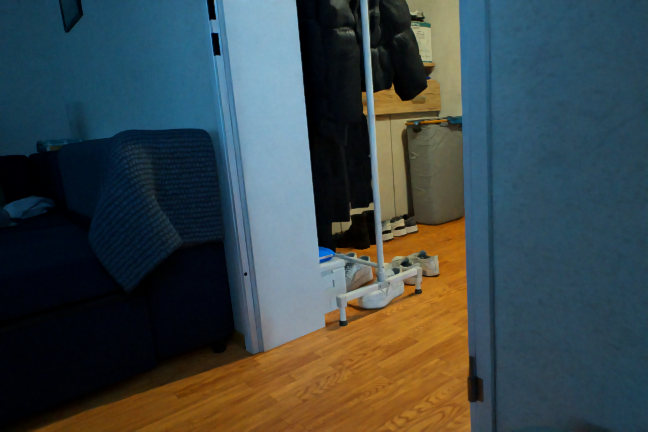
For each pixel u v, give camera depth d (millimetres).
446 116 3118
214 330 1507
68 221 1987
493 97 708
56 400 1237
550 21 623
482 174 734
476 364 814
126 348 1338
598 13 577
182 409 1255
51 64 3132
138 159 1249
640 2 541
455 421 1105
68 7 2569
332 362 1437
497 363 793
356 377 1339
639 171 574
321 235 2236
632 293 606
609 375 649
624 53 563
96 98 2524
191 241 1394
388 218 3273
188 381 1400
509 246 734
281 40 1470
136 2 1795
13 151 3047
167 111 1754
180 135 1361
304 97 1546
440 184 3133
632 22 551
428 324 1646
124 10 1917
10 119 3020
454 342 1496
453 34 3271
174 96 1675
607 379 652
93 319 1275
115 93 2233
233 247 1497
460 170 3251
